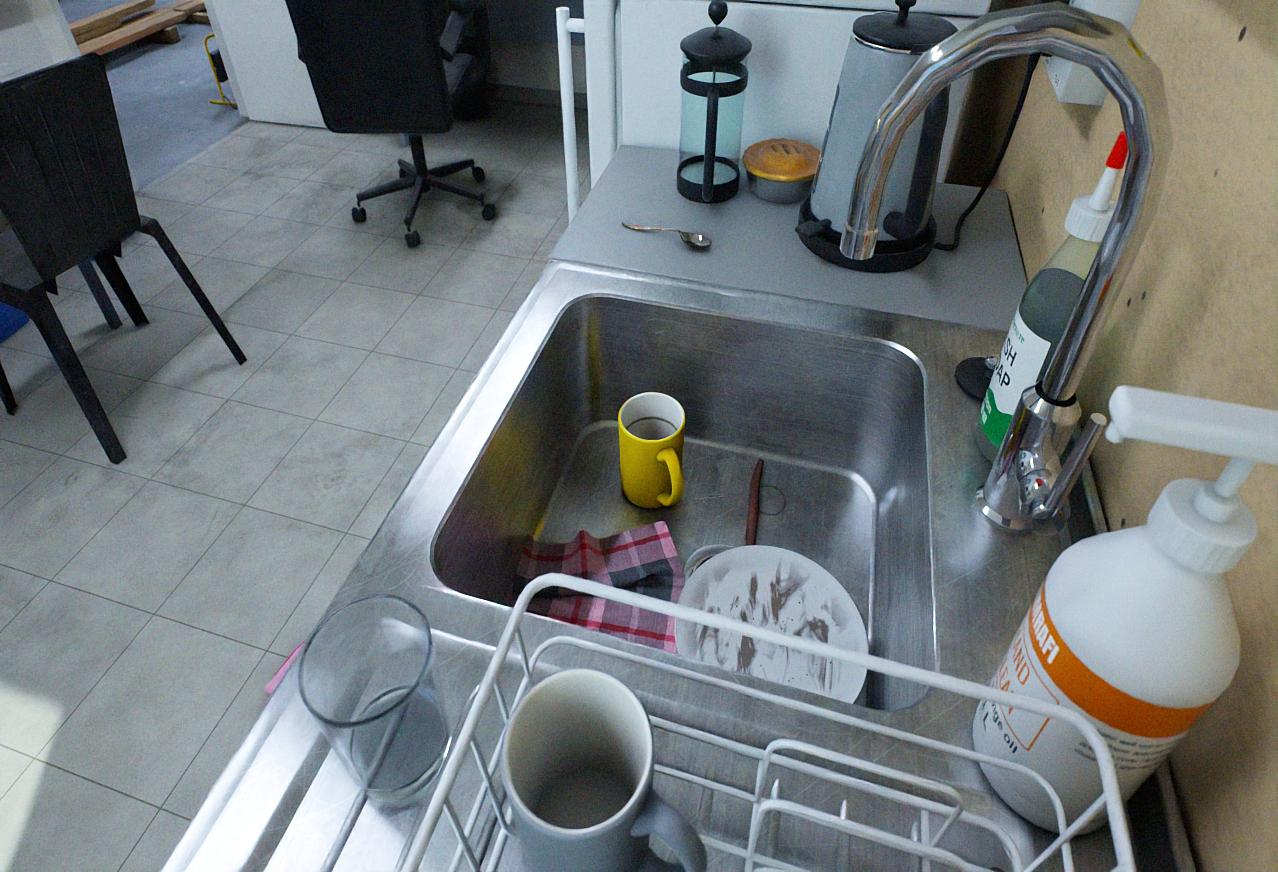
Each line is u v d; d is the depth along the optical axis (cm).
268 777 46.2
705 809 44.8
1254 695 37.2
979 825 41.8
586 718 40.1
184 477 197.9
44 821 135.7
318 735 48.1
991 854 43.1
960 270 87.3
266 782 45.9
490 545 70.5
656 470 80.2
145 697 152.9
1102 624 35.0
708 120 88.8
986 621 53.5
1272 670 36.2
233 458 202.8
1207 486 32.2
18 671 157.5
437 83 247.2
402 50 238.8
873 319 80.5
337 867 43.1
